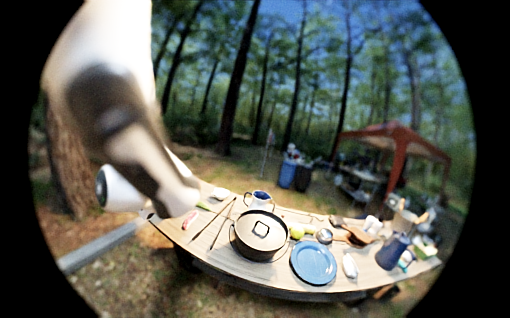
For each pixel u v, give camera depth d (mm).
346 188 2442
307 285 223
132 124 51
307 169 2417
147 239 715
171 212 133
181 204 142
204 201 653
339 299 270
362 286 152
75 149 398
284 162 2625
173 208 132
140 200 150
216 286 540
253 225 405
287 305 417
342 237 439
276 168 4562
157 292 317
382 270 173
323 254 351
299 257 352
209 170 3040
